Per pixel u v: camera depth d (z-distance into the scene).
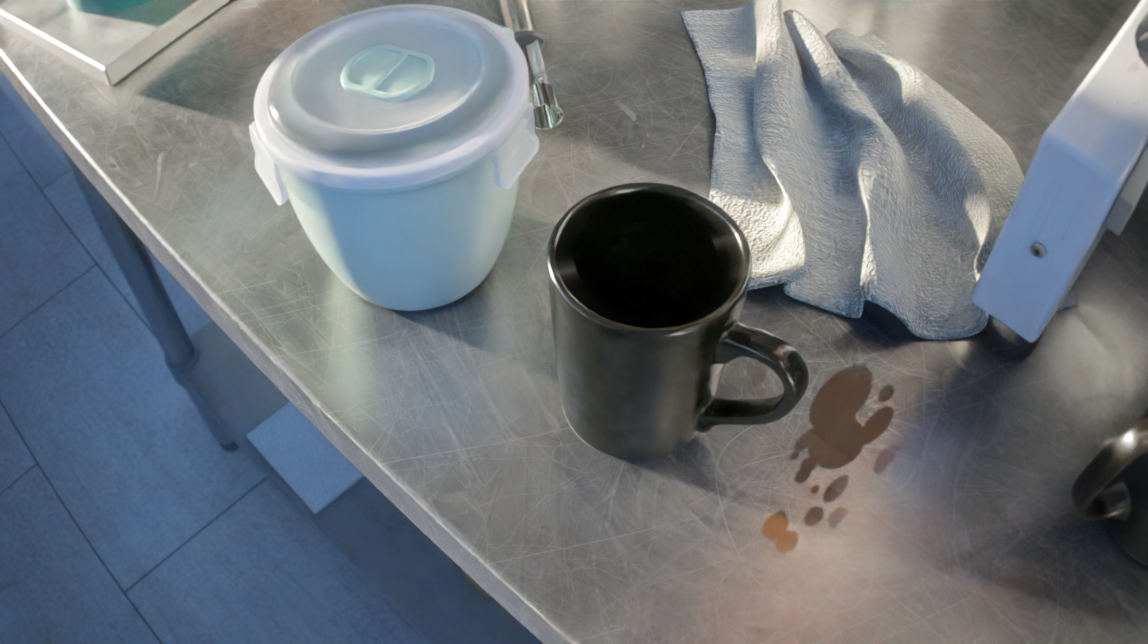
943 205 0.525
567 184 0.543
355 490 1.123
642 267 0.434
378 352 0.474
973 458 0.435
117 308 1.594
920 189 0.535
